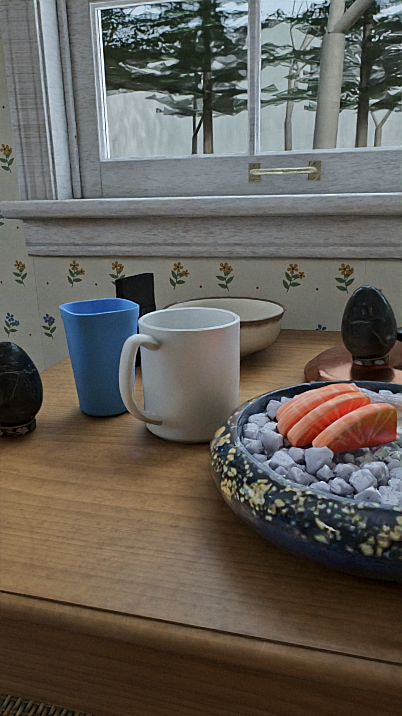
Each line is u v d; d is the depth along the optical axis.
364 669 0.235
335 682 0.236
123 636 0.261
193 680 0.307
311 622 0.258
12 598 0.281
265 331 0.622
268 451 0.339
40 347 0.987
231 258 0.851
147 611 0.267
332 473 0.301
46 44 0.838
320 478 0.304
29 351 0.995
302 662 0.241
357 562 0.262
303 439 0.335
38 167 0.878
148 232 0.859
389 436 0.334
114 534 0.328
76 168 0.928
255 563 0.300
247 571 0.294
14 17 0.816
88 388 0.485
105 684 0.326
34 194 0.890
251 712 0.303
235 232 0.825
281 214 0.778
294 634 0.252
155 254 0.871
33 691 0.344
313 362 0.588
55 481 0.391
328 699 0.287
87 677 0.328
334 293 0.826
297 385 0.431
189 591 0.280
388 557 0.255
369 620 0.259
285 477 0.294
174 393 0.427
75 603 0.274
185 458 0.420
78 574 0.295
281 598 0.274
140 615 0.265
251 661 0.245
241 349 0.619
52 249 0.913
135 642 0.259
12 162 0.898
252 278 0.852
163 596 0.277
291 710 0.295
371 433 0.327
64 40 0.871
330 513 0.268
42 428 0.480
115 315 0.466
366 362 0.537
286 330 0.792
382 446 0.334
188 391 0.425
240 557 0.305
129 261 0.896
